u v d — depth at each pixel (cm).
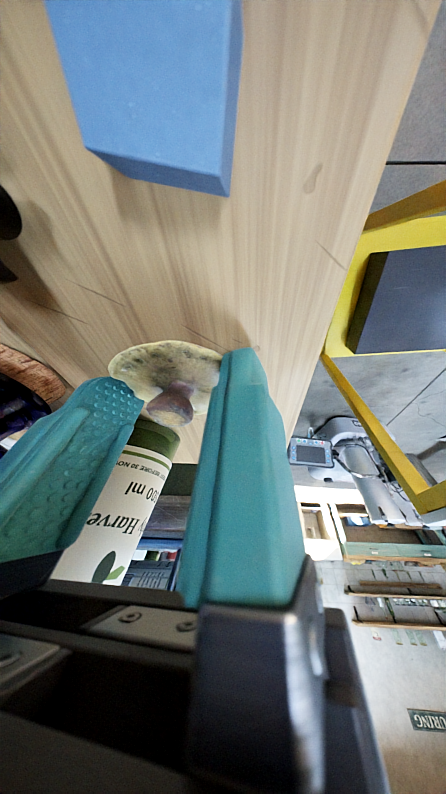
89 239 5.8
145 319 7.7
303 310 7.2
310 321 7.5
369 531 355.2
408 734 201.7
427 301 55.1
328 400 126.9
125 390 8.9
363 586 294.3
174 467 26.7
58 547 5.4
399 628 249.3
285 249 5.8
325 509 344.3
